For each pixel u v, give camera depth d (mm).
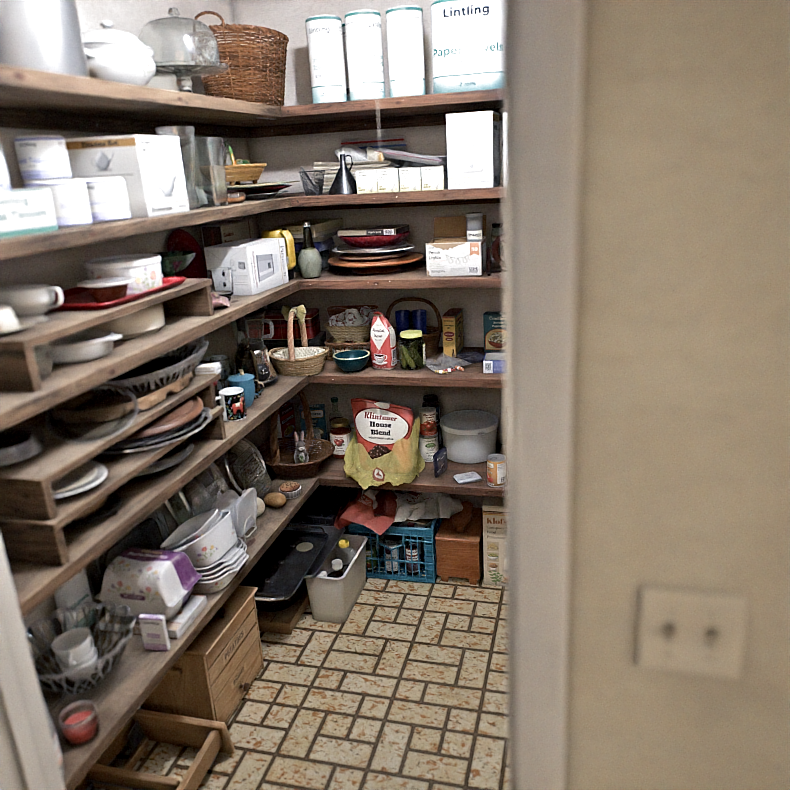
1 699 1257
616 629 863
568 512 814
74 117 1971
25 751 1307
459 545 3009
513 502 843
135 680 1832
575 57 663
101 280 1781
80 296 1882
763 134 658
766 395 731
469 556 3013
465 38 2319
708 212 690
